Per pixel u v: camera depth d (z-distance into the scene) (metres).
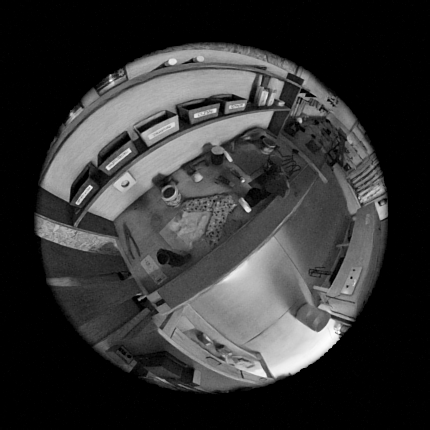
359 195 1.606
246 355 0.752
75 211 0.216
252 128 0.644
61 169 0.123
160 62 0.082
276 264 1.301
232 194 0.559
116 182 0.338
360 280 0.400
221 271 0.448
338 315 0.518
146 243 0.494
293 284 1.212
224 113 0.324
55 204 0.138
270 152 0.611
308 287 1.181
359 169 1.142
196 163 0.599
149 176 0.499
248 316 1.117
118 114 0.172
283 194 0.457
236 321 1.101
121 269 0.401
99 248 0.613
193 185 0.571
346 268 0.768
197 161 0.595
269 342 0.939
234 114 0.332
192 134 0.448
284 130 0.739
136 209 0.538
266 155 0.638
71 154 0.132
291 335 0.933
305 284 1.196
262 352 0.872
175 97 0.239
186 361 0.301
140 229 0.511
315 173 0.599
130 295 0.335
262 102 0.360
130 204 0.546
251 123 0.587
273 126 0.664
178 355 0.317
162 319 0.934
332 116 1.073
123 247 0.485
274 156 0.531
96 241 0.542
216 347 0.822
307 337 0.842
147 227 0.514
